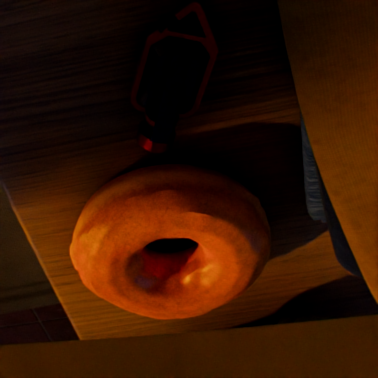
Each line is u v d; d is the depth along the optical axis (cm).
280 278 43.4
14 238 172.2
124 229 34.1
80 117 33.7
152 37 29.5
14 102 32.7
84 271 36.5
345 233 31.8
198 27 30.7
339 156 28.5
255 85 33.1
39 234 39.1
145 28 30.5
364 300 45.8
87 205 35.5
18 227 169.7
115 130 34.4
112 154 35.4
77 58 31.3
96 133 34.4
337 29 23.7
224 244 35.2
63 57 31.2
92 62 31.5
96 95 32.8
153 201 33.5
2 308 191.3
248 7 30.2
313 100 26.2
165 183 33.8
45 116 33.4
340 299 45.5
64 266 41.1
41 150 34.9
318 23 23.6
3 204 163.8
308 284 44.1
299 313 44.7
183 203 33.5
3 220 167.5
